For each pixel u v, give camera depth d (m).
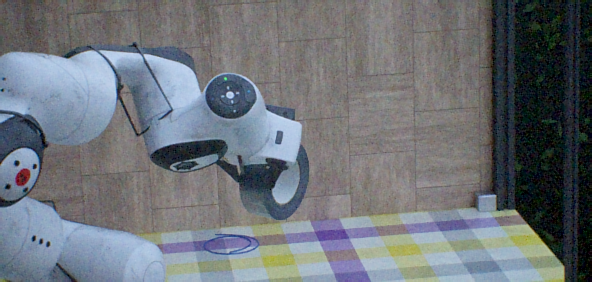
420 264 3.152
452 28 3.368
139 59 2.210
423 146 3.430
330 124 3.390
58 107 1.989
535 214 4.835
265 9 3.304
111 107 2.072
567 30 2.805
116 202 3.374
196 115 2.208
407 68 3.378
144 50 2.233
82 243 2.166
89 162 3.343
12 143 1.886
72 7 3.251
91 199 3.366
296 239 3.325
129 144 3.344
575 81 2.820
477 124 3.433
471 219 3.404
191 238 3.359
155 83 2.248
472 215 3.430
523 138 4.781
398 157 3.430
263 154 2.318
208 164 2.270
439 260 3.170
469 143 3.442
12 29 3.248
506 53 3.366
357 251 3.239
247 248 3.284
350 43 3.348
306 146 3.396
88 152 3.337
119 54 2.172
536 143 4.791
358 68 3.364
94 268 2.138
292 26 3.321
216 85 2.205
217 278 3.123
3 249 2.006
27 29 3.252
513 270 3.100
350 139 3.404
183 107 2.228
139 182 3.369
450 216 3.429
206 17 3.293
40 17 3.248
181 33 3.295
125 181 3.365
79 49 2.123
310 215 3.439
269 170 2.444
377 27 3.346
